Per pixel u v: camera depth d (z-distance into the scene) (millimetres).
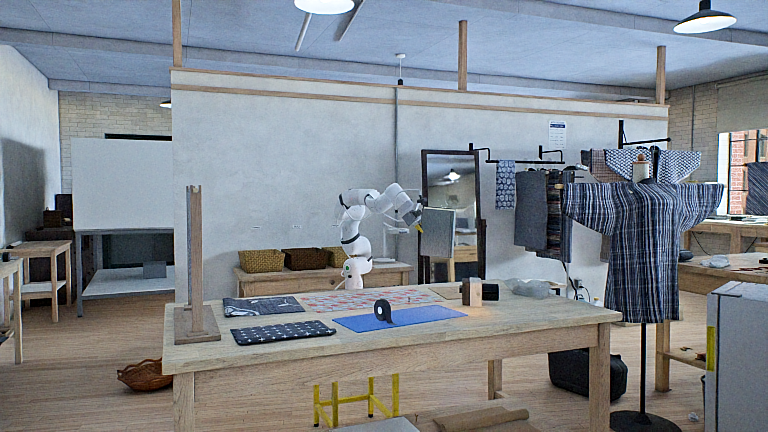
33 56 6170
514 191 4664
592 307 2328
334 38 5370
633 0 4338
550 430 2462
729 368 2307
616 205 2764
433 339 1909
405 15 4667
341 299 2485
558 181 4581
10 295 5147
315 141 4311
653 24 4770
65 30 5156
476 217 4587
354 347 1798
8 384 3624
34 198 6500
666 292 2814
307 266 3920
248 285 3679
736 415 2297
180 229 3961
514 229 5065
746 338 2261
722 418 2333
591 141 5360
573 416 3081
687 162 5264
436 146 4719
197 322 1807
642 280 2787
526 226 4784
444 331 1930
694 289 3246
